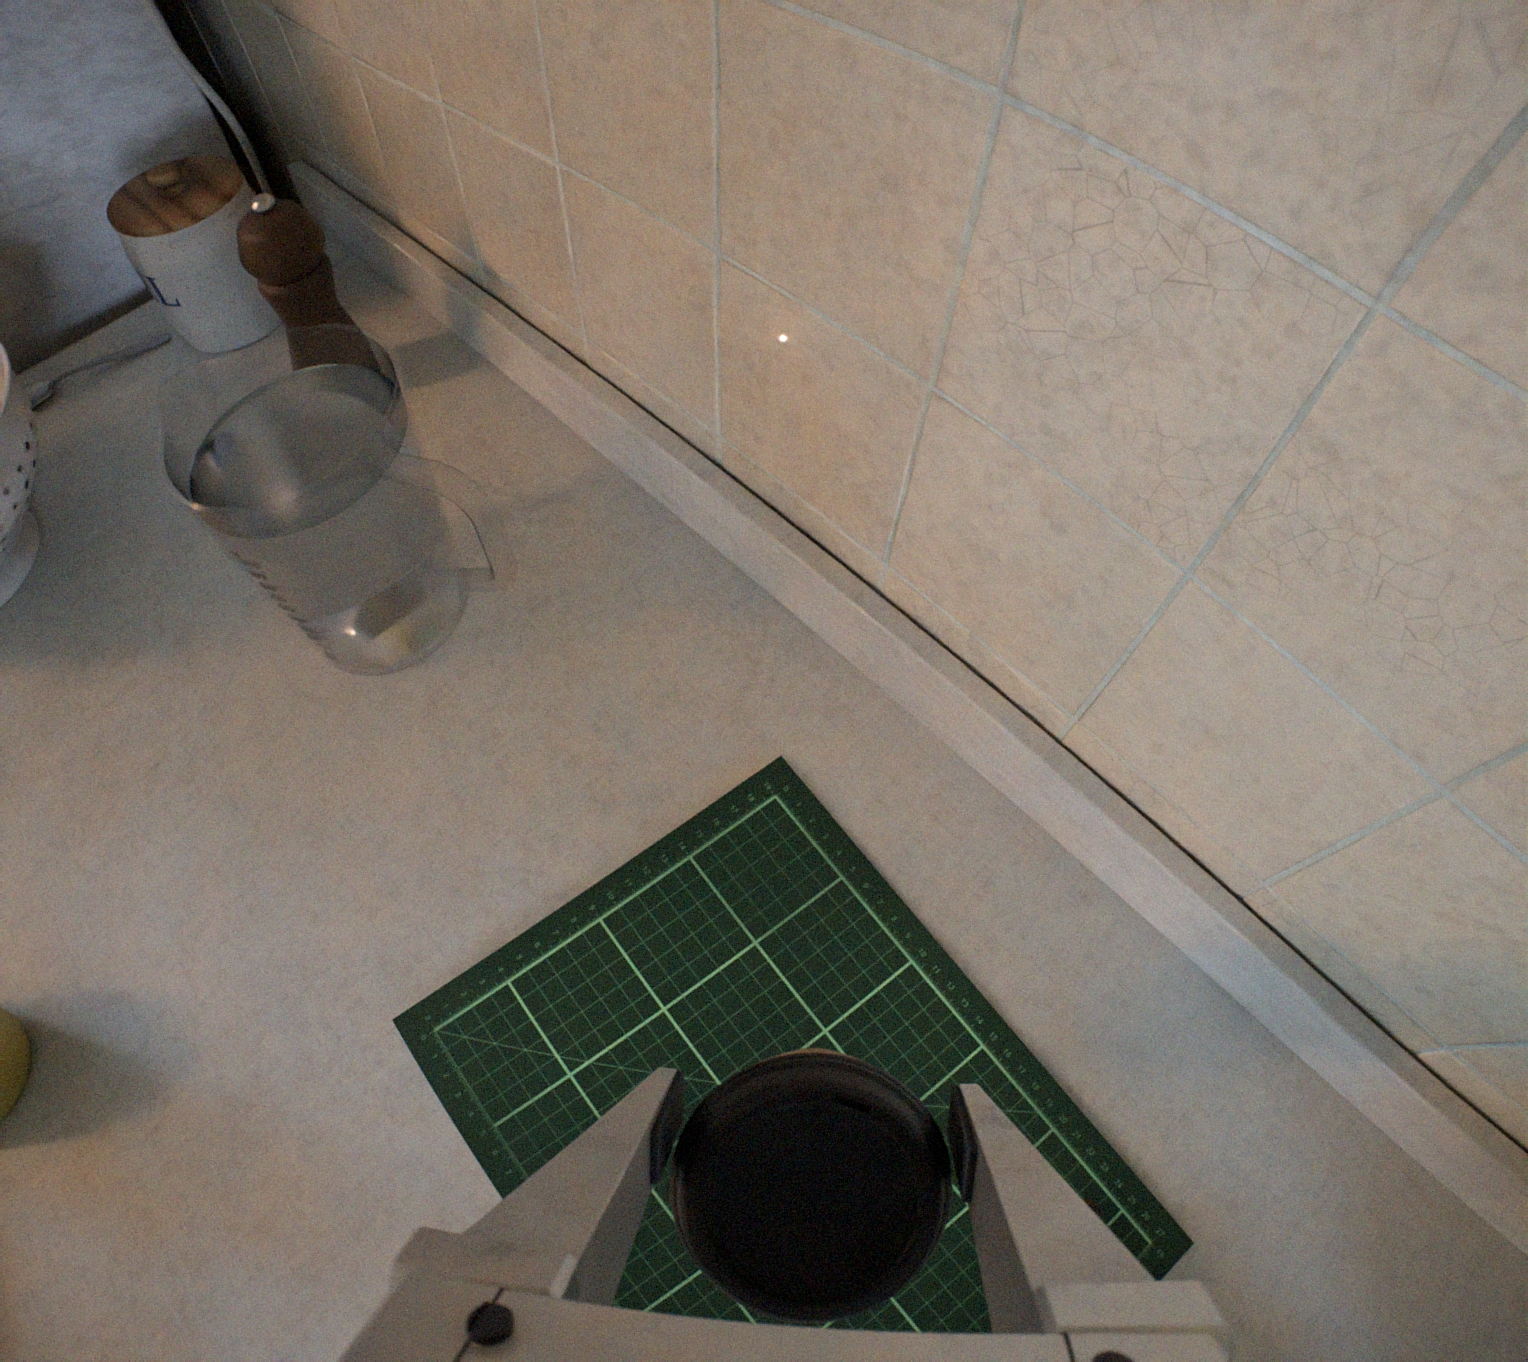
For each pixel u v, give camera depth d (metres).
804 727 0.423
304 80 0.499
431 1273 0.104
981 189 0.220
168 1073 0.326
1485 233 0.136
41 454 0.502
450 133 0.408
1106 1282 0.104
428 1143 0.322
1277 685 0.253
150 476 0.493
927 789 0.409
